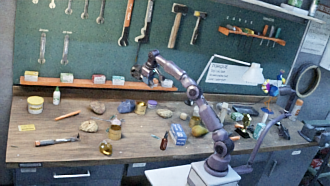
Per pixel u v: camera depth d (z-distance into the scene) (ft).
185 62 7.461
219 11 7.149
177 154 5.631
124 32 6.402
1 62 5.744
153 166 5.610
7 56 5.742
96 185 5.279
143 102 6.840
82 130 5.545
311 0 8.270
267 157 7.007
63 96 6.565
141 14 6.420
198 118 6.805
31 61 5.926
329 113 11.468
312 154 7.894
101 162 4.995
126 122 6.265
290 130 7.862
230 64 8.065
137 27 6.527
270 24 7.969
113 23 6.267
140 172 5.552
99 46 6.385
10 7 5.336
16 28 5.497
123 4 6.156
